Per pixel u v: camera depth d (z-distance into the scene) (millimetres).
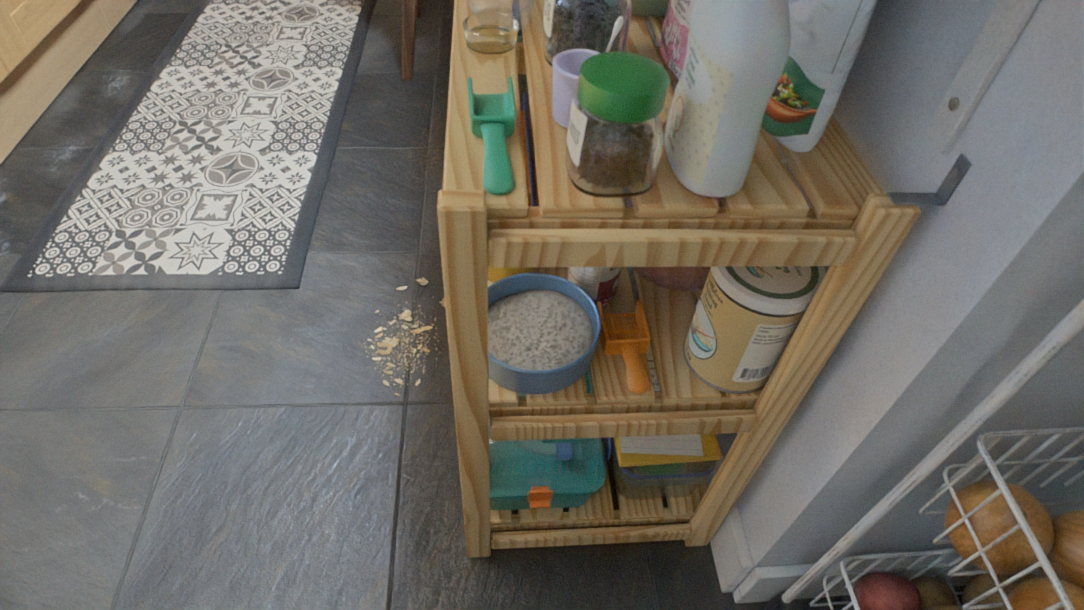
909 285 458
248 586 772
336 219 1227
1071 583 456
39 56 1392
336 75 1579
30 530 797
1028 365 401
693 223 439
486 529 750
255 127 1408
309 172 1315
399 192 1293
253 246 1161
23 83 1342
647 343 623
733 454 673
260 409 939
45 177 1261
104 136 1359
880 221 421
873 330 503
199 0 1818
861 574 699
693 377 618
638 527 806
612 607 784
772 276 532
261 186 1276
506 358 597
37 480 842
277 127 1415
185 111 1438
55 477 846
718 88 378
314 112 1464
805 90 447
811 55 432
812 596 798
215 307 1063
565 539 795
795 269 539
